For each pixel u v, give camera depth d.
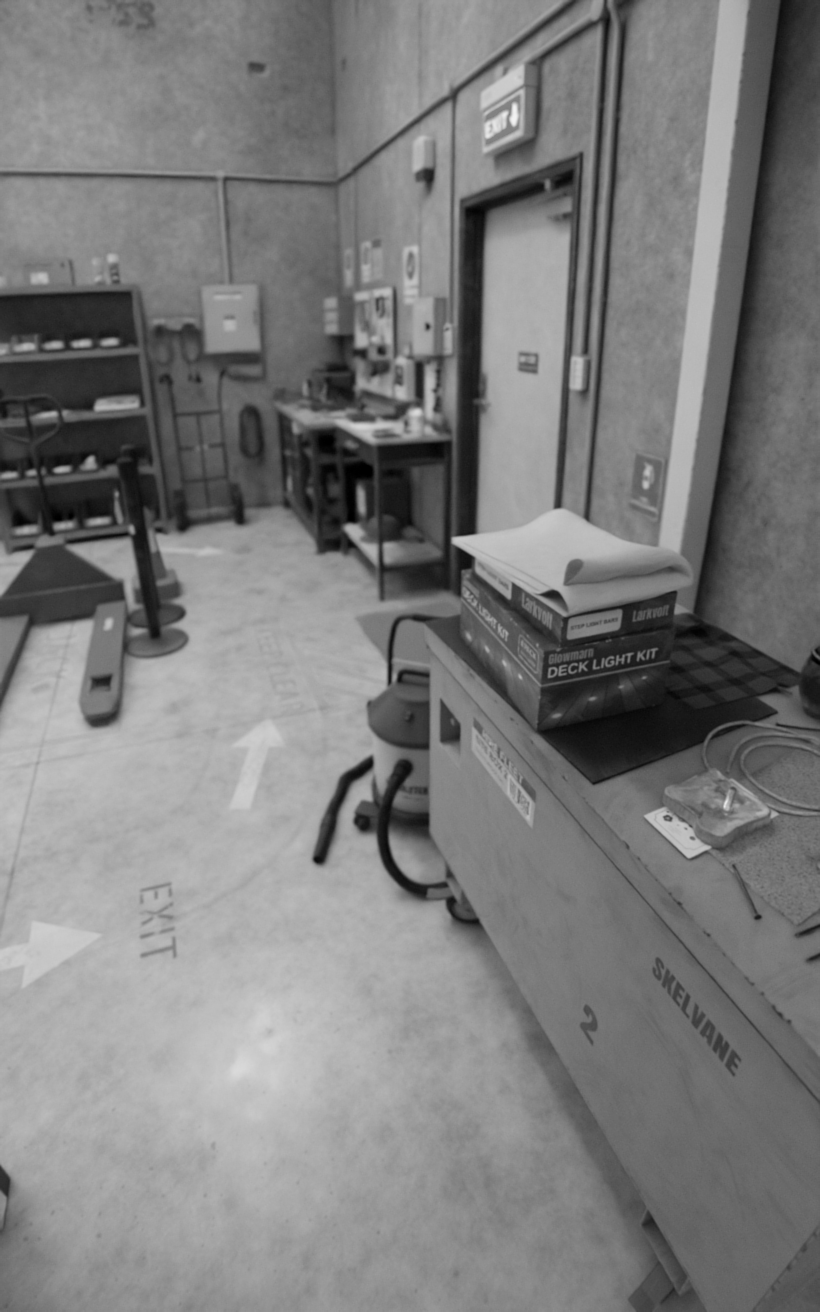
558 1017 1.103
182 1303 0.943
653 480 2.036
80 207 4.135
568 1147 1.176
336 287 5.018
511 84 2.247
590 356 2.233
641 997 0.842
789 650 1.634
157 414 4.878
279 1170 1.135
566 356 2.358
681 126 1.649
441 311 3.267
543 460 2.830
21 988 1.460
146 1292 0.953
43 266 3.919
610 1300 0.954
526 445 2.945
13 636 3.051
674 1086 0.792
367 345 4.372
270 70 4.230
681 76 1.611
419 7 2.980
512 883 1.213
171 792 2.164
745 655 1.272
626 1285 0.971
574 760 0.969
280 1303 0.949
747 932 0.679
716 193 1.457
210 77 4.114
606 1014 0.939
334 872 1.859
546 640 1.011
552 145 2.200
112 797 2.127
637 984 0.848
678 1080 0.782
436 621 1.416
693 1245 0.792
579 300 2.231
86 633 3.277
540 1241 1.033
